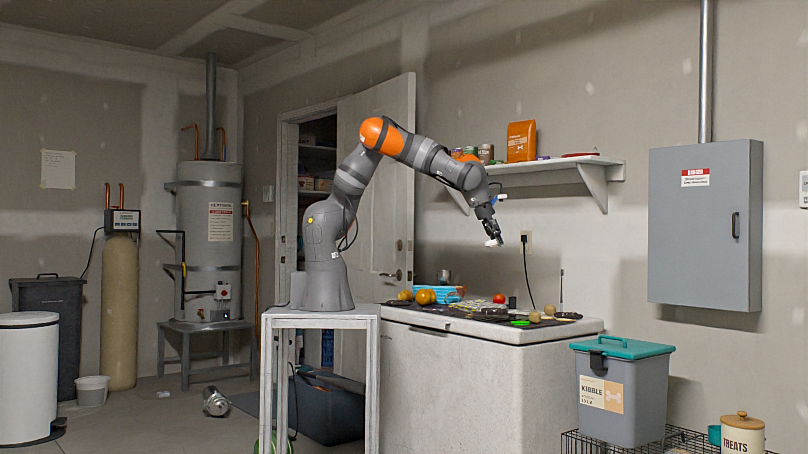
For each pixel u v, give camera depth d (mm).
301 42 4696
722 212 2178
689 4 2394
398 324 2788
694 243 2252
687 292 2269
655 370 2166
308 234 2503
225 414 4068
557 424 2386
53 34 4649
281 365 2742
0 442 3445
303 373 3851
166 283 5192
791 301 2108
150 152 5111
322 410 3517
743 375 2221
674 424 2412
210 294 4809
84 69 4812
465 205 3266
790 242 2111
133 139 5031
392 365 2817
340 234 2571
